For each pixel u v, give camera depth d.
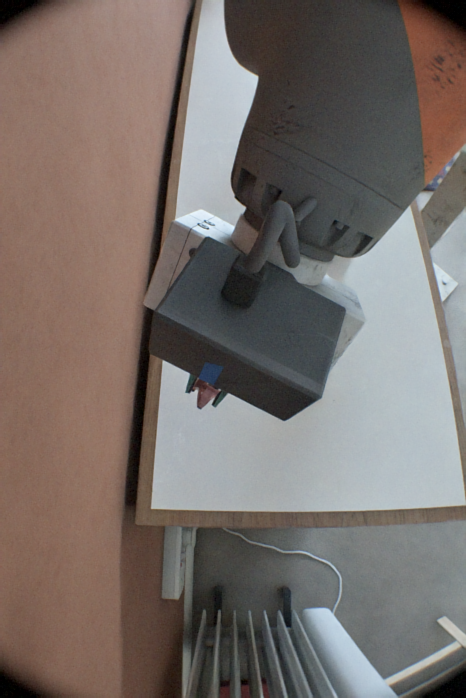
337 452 0.428
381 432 0.436
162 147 0.605
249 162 0.170
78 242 0.287
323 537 1.102
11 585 0.187
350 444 0.432
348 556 1.080
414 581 1.047
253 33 0.154
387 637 0.989
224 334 0.119
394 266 0.520
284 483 0.417
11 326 0.199
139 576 0.481
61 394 0.263
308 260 0.192
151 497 0.413
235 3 0.146
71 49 0.241
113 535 0.377
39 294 0.229
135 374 0.469
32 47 0.189
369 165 0.146
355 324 0.203
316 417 0.443
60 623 0.241
